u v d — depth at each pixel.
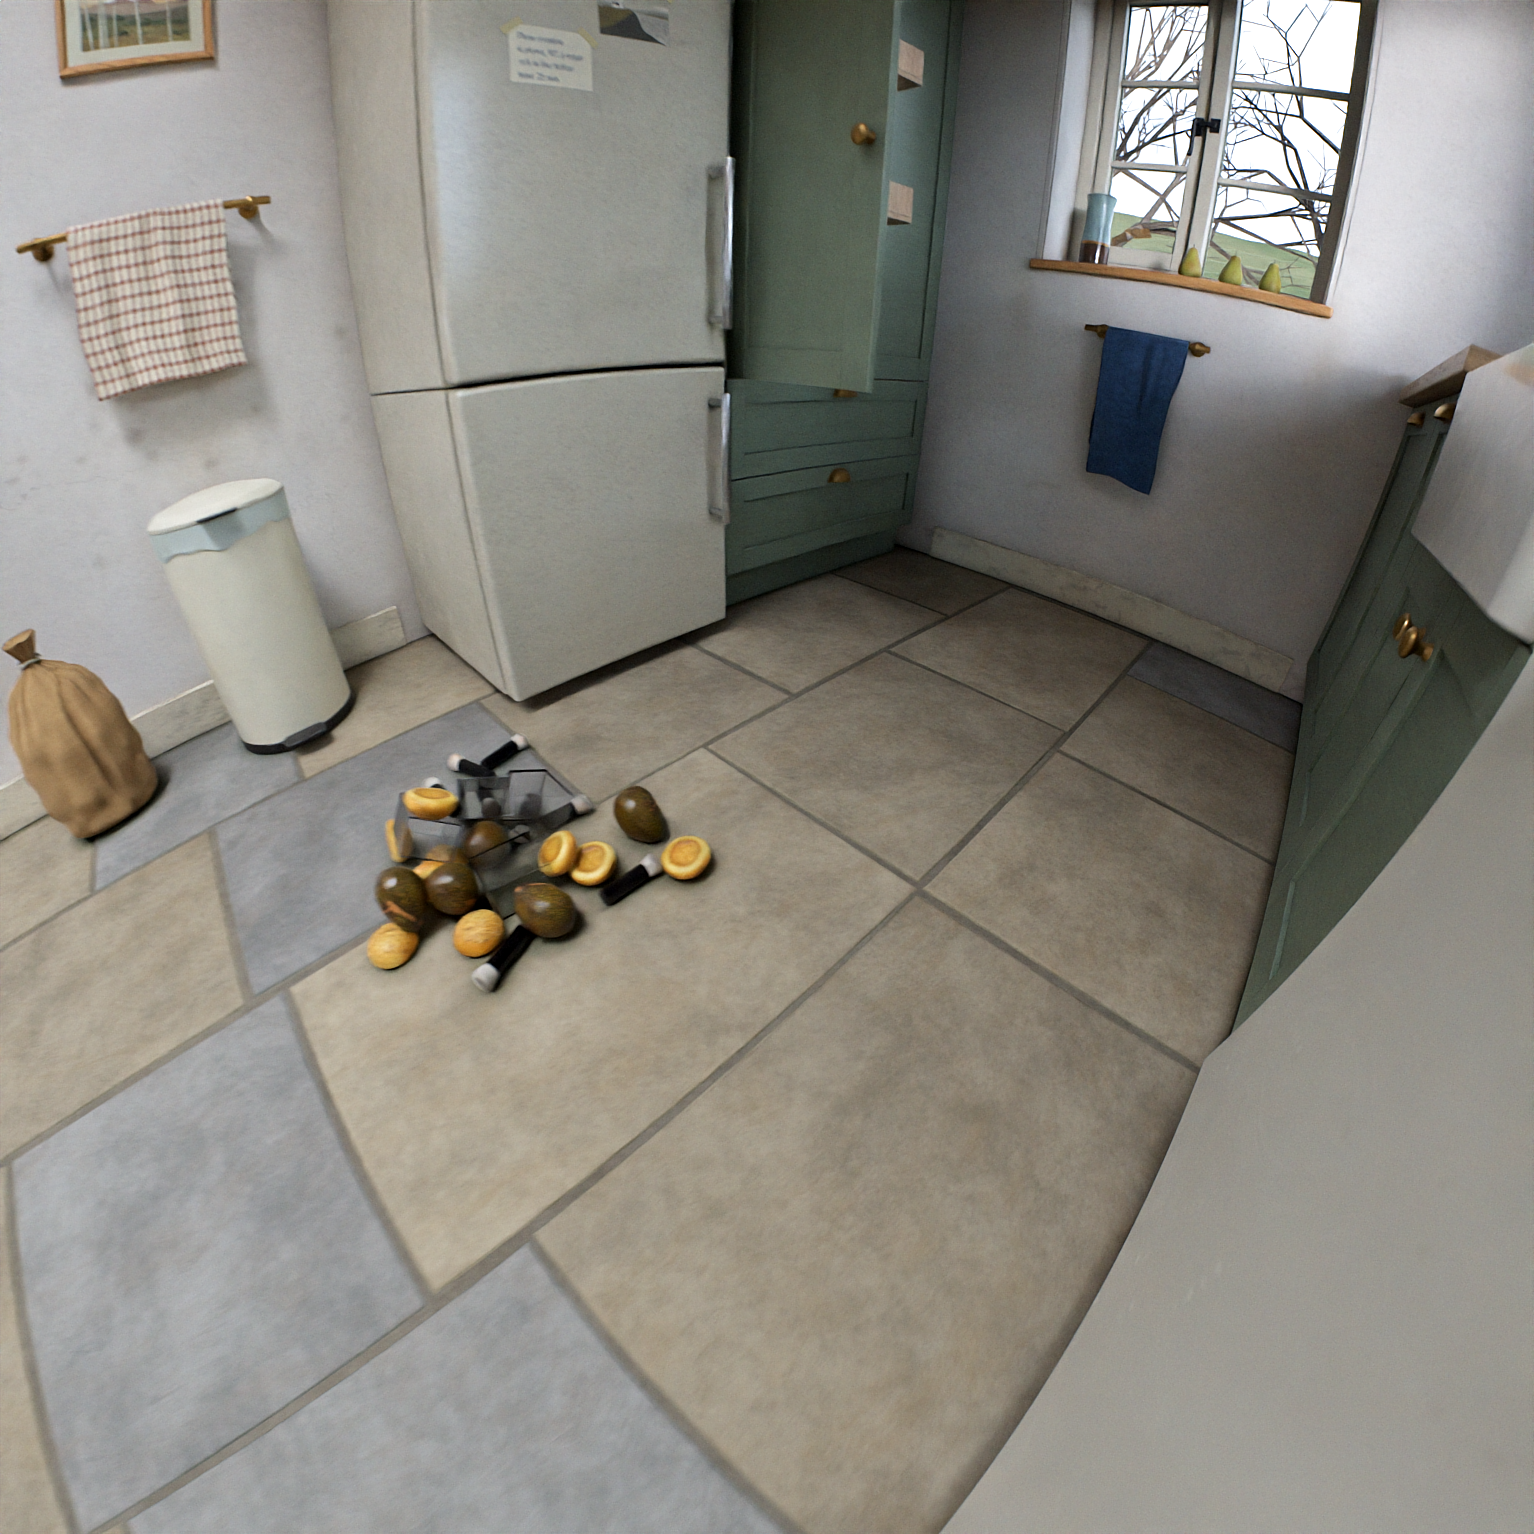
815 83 0.727
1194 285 1.155
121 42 0.345
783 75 0.755
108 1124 0.496
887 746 1.203
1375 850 0.457
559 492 1.045
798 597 1.783
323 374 1.031
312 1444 0.318
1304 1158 0.266
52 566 0.767
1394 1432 0.091
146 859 0.851
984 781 1.129
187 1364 0.333
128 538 0.874
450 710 1.260
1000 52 1.077
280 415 1.008
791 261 0.973
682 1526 0.324
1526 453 0.273
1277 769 1.216
